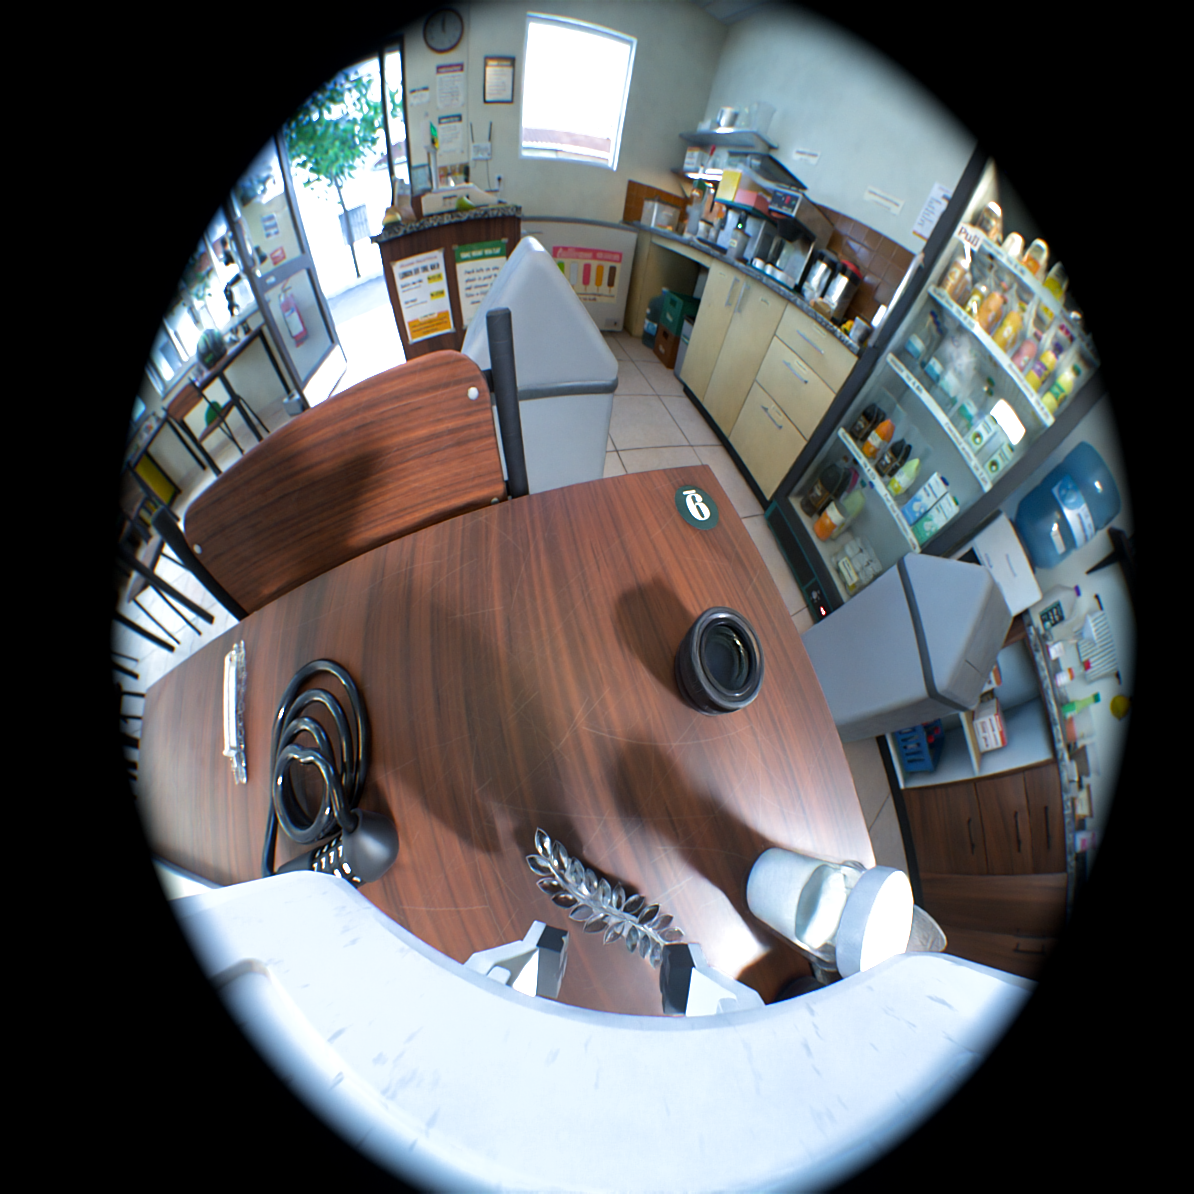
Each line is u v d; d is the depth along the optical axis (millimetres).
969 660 340
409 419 164
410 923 78
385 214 337
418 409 163
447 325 764
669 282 1793
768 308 920
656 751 144
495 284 410
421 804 106
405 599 146
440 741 122
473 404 187
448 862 98
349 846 65
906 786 789
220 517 76
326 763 72
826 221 654
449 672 137
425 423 174
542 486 696
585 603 171
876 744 995
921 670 445
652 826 127
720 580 199
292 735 78
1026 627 297
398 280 526
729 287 1063
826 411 864
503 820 115
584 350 450
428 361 144
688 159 1087
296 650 110
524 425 535
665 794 135
